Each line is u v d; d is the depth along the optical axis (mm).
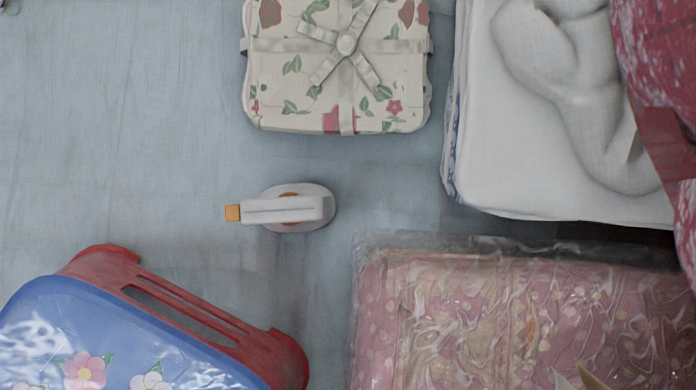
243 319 1303
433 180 1302
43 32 1302
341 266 1303
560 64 941
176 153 1302
